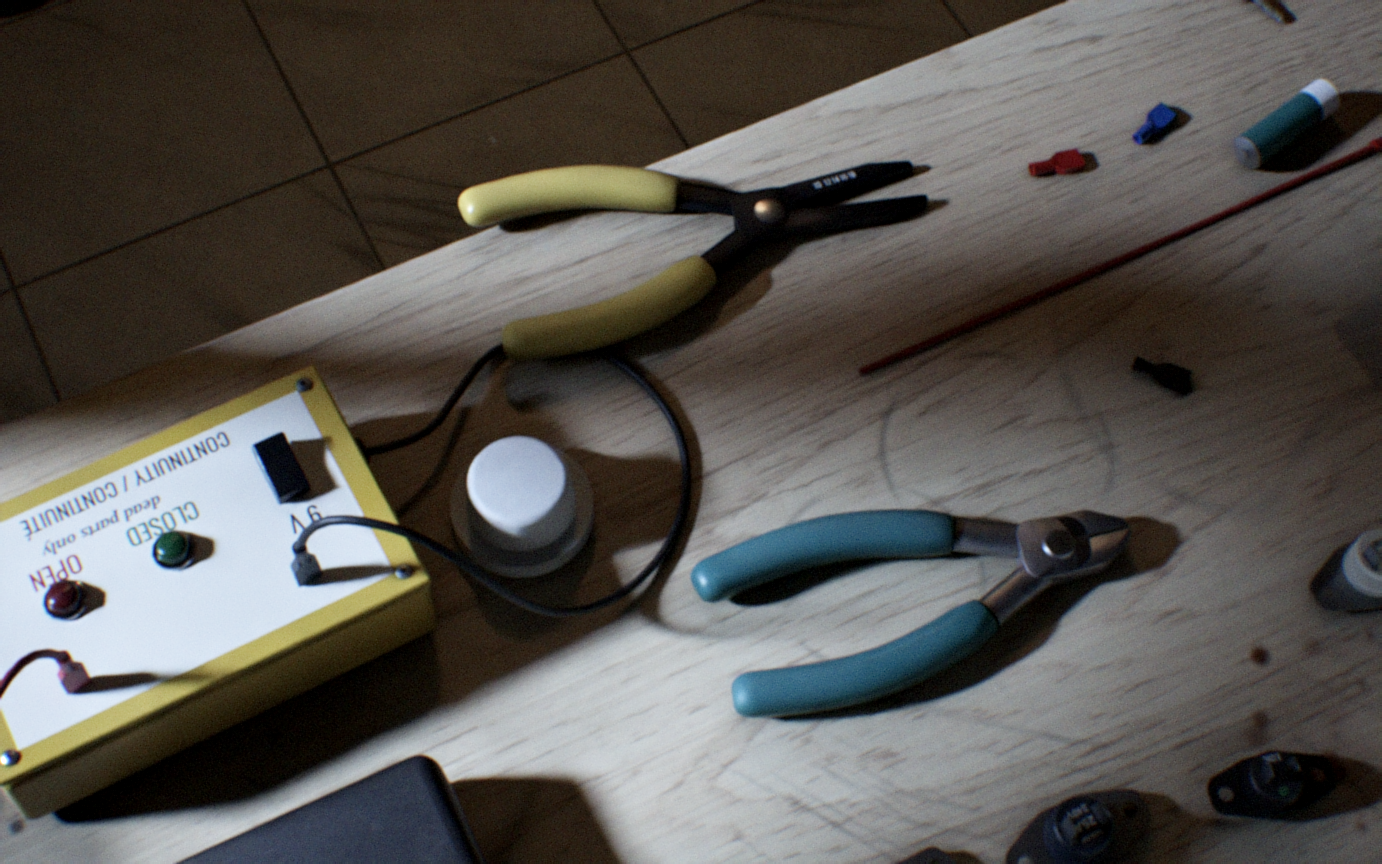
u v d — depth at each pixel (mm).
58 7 2065
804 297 802
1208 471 766
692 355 788
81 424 769
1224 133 846
